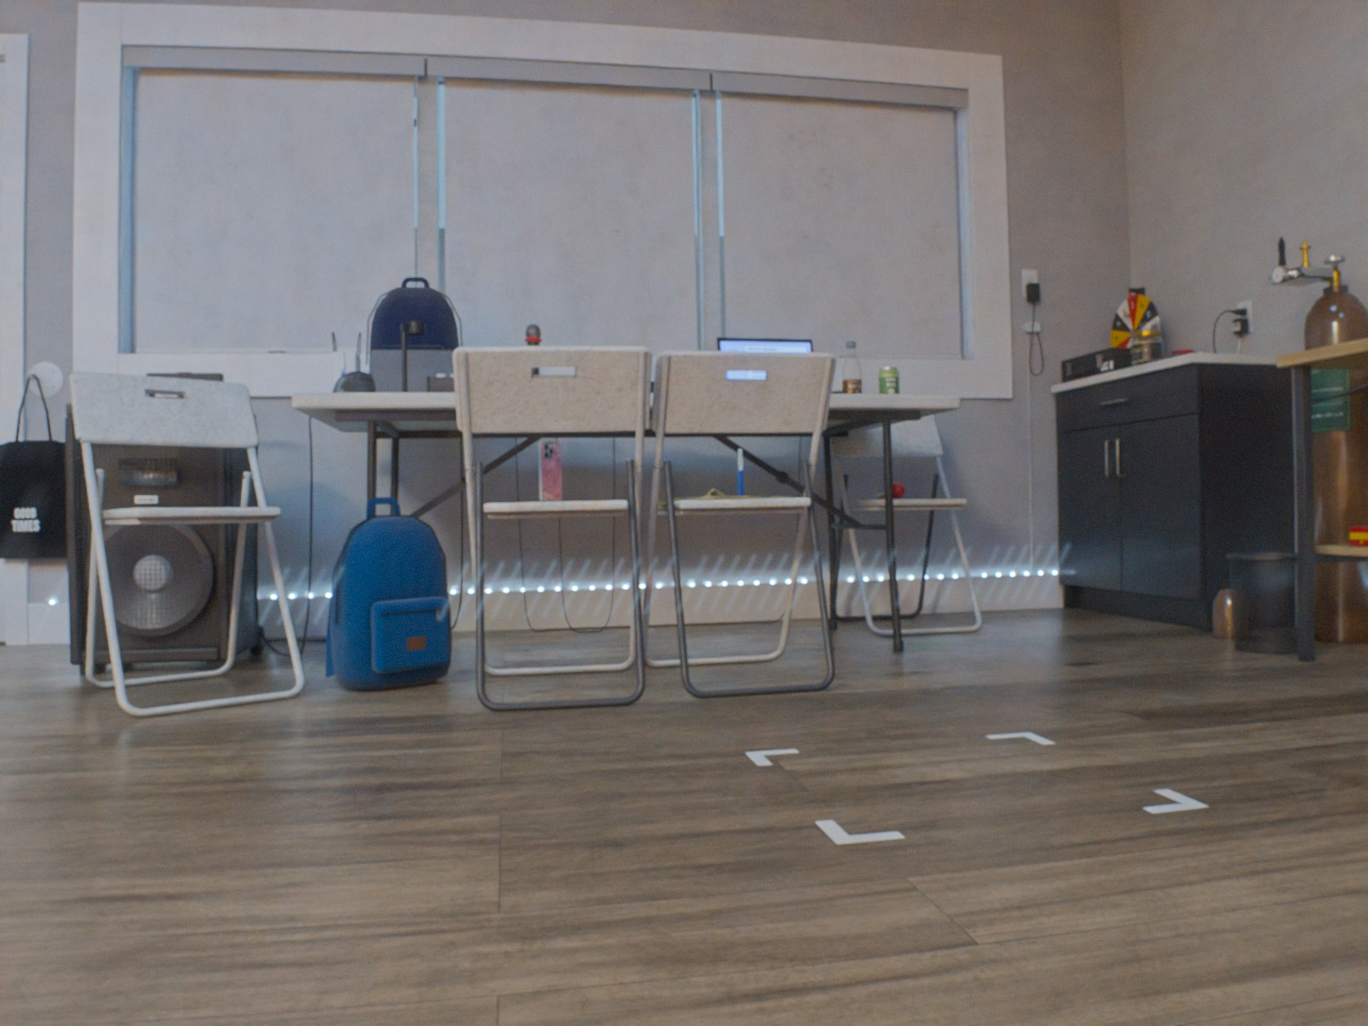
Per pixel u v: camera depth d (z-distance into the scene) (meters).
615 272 3.647
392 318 3.066
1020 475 3.890
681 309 3.690
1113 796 1.364
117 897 1.043
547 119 3.605
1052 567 3.916
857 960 0.885
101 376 2.321
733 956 0.900
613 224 3.646
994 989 0.821
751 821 1.300
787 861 1.147
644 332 3.665
